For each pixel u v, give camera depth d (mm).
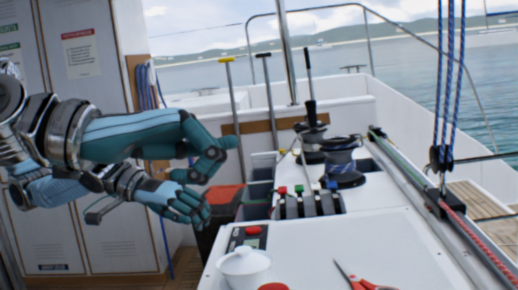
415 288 729
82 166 393
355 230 1018
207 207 780
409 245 895
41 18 2490
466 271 816
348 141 1462
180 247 3176
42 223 2683
